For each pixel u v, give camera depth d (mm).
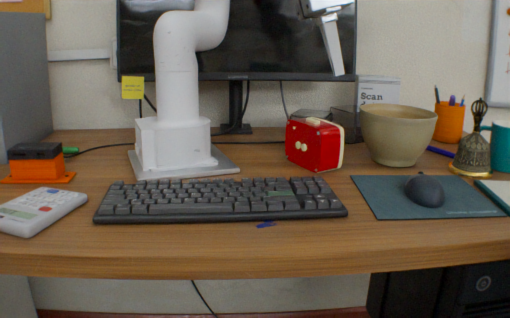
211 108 1155
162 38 731
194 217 581
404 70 1160
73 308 1318
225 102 1153
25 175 715
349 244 533
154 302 1328
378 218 599
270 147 956
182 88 760
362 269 525
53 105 1117
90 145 957
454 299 628
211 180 751
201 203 600
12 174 712
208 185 668
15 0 1005
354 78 960
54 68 1087
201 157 797
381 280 945
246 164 839
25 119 902
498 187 702
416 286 773
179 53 738
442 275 667
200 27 763
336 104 1176
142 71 921
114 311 1330
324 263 518
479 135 774
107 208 575
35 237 527
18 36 846
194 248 520
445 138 1014
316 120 803
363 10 1103
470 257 536
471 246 530
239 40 921
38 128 978
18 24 841
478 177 760
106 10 1054
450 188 712
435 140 1038
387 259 524
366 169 818
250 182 691
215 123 1168
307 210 602
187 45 741
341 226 582
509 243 535
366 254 519
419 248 523
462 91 1191
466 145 774
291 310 1374
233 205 612
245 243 535
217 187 684
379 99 1055
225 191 655
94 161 844
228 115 1164
